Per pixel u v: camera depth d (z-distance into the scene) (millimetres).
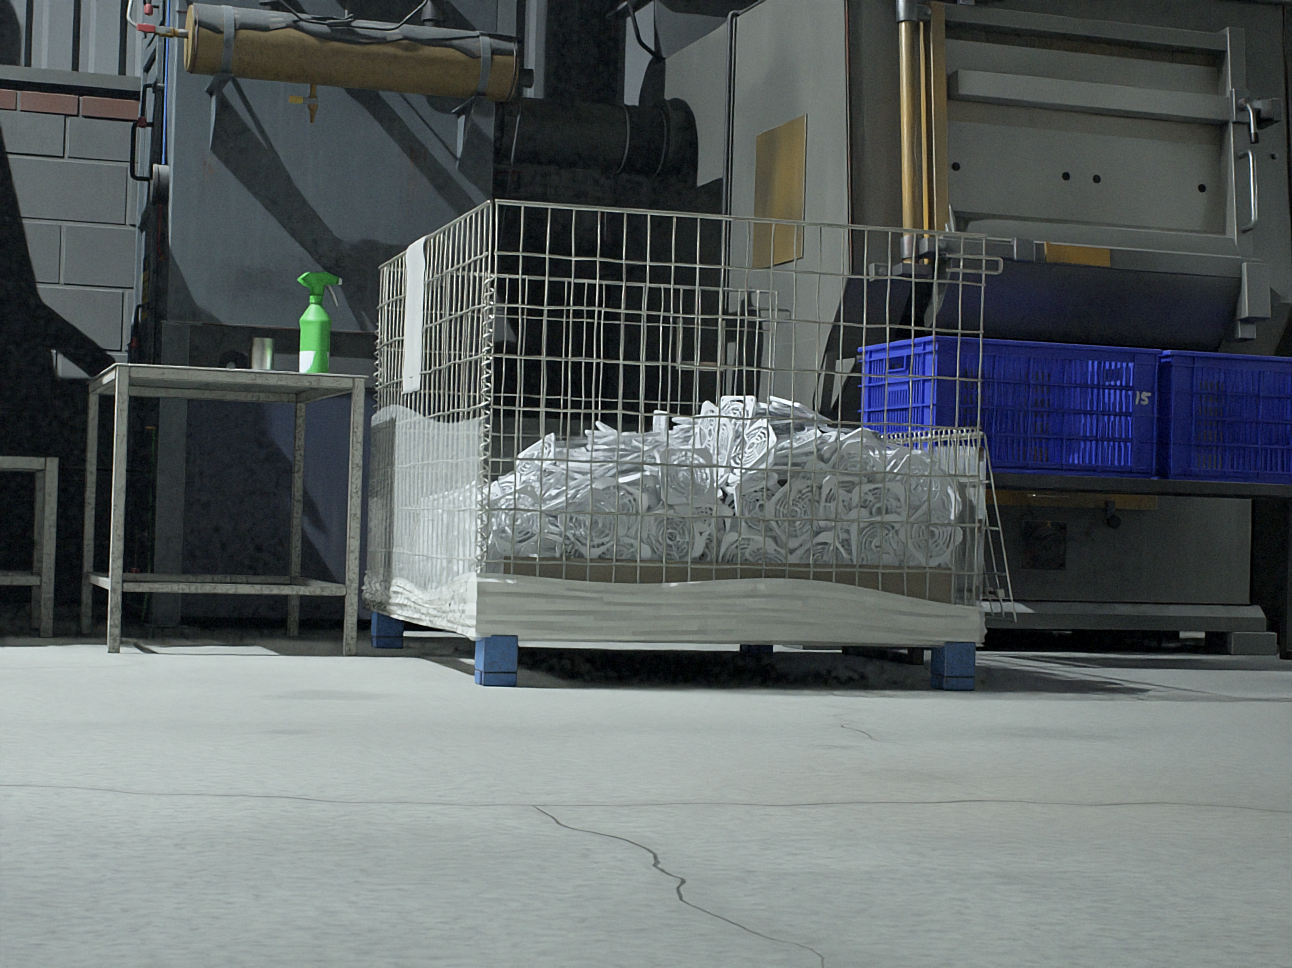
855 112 5646
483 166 6068
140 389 5452
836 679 4557
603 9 7832
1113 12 5923
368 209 5968
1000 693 4289
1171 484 5358
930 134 5641
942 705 3940
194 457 5836
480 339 4146
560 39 7783
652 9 7199
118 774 2533
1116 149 5857
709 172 6602
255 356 5216
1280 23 6087
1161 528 6054
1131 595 6024
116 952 1509
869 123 5655
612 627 4135
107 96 7274
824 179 5769
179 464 5794
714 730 3315
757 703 3859
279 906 1706
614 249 7498
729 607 4197
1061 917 1762
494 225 7574
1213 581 6104
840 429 4276
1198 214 5913
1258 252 5977
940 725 3521
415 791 2457
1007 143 5756
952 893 1864
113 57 7281
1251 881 1980
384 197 5982
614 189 7521
